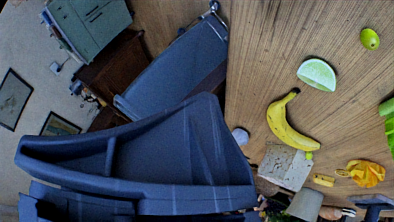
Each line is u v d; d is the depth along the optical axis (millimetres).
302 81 199
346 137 240
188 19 1047
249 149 610
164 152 69
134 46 1398
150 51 1740
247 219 52
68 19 539
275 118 269
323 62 148
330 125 242
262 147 517
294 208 674
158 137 72
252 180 69
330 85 150
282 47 169
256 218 54
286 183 349
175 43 687
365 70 124
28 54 467
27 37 365
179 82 715
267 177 388
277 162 391
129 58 1439
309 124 275
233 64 242
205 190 53
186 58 725
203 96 109
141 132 64
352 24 94
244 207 58
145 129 66
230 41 201
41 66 685
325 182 450
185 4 911
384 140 180
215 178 78
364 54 110
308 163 395
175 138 77
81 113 1489
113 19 937
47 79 823
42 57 652
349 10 85
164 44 1489
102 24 867
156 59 642
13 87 410
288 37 152
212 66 841
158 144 70
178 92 717
